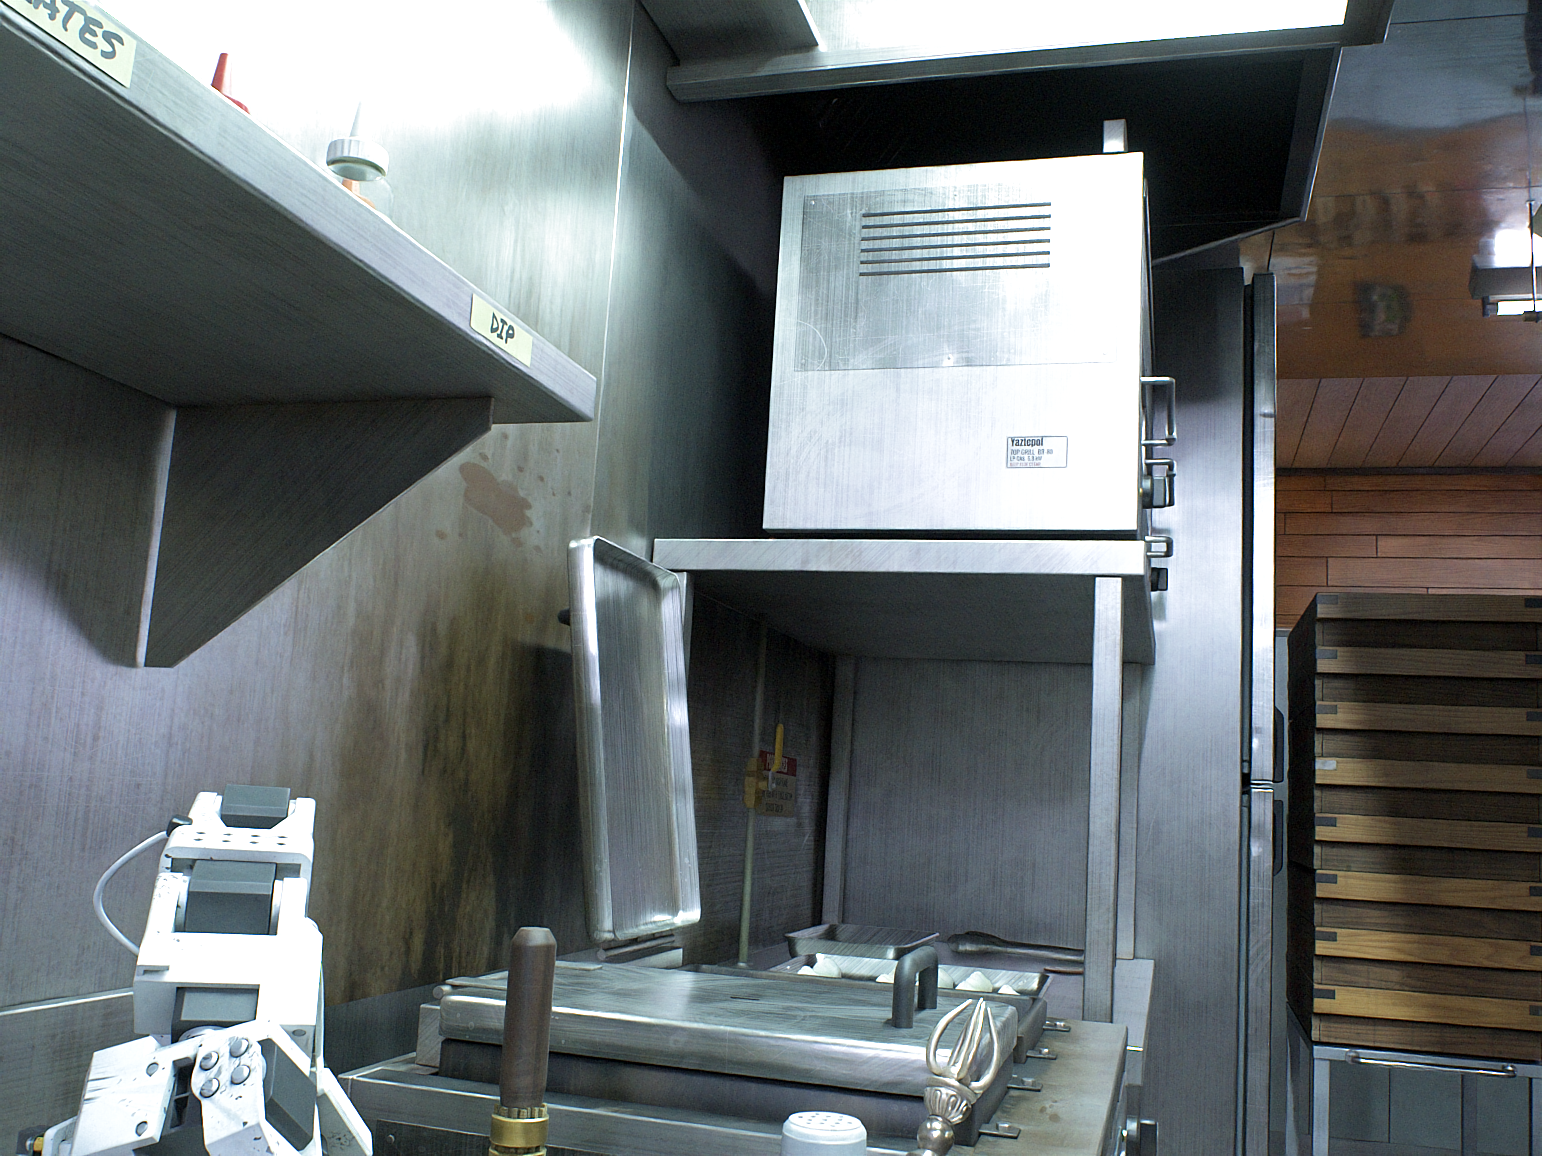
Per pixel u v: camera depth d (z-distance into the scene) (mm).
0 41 435
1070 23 1624
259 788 625
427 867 1202
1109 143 1686
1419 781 2275
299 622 1024
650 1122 872
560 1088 931
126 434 850
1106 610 1539
